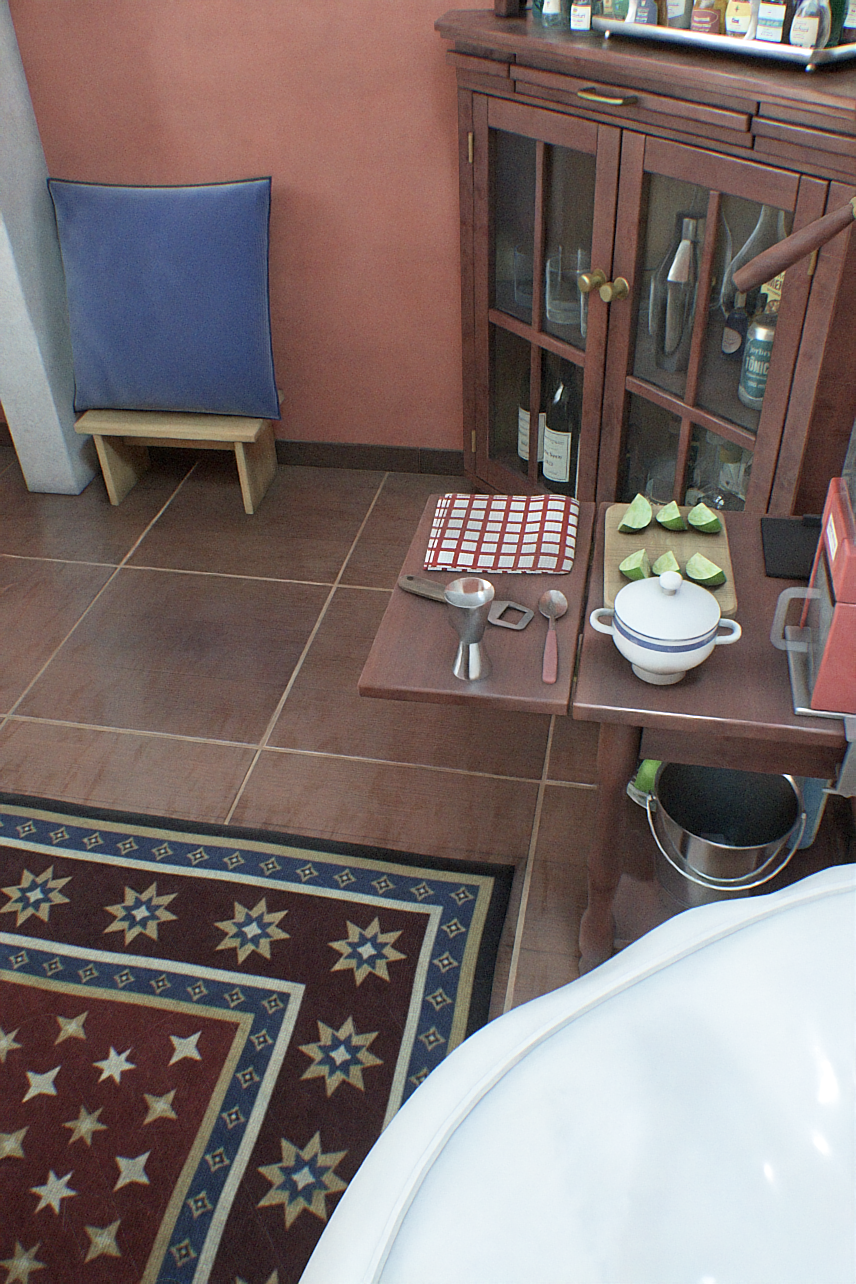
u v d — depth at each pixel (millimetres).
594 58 1322
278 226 1951
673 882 1165
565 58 1376
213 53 1783
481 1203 611
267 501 2158
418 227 1899
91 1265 1006
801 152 1161
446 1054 1164
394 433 2176
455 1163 636
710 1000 678
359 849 1404
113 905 1350
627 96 1329
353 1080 1148
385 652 1010
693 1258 580
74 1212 1046
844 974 660
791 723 902
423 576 1108
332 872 1375
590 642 1002
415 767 1535
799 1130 609
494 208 1698
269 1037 1193
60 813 1477
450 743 1570
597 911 1141
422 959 1265
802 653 964
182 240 1873
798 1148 605
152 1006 1231
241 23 1744
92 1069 1170
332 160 1855
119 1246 1019
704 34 1228
